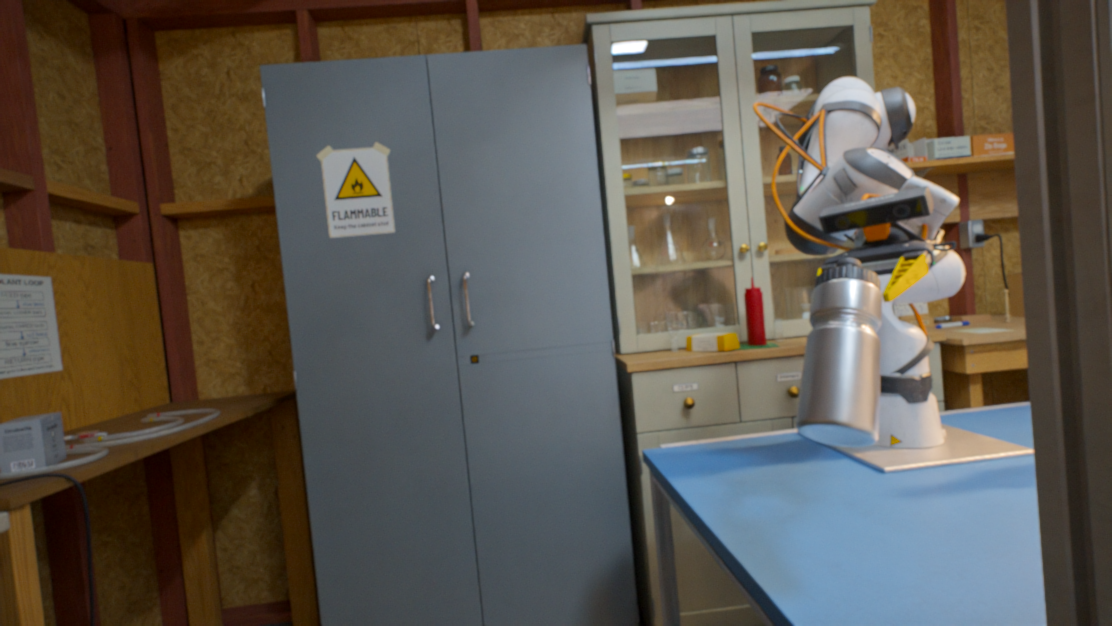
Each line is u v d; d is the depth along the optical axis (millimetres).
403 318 1479
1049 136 249
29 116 1457
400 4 1902
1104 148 224
